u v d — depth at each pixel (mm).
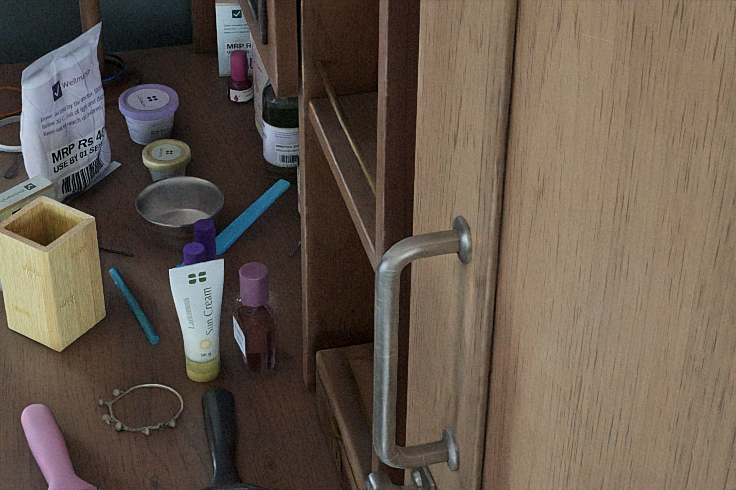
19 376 1396
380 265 705
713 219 464
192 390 1383
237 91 1763
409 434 869
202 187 1591
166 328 1452
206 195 1592
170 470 1303
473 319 699
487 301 678
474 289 691
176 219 1592
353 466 1217
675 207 488
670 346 509
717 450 487
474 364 709
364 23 1180
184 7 1950
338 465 1275
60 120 1561
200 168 1669
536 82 590
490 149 639
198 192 1596
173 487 1287
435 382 798
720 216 460
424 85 734
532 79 593
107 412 1359
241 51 1754
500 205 649
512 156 629
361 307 1341
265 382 1393
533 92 594
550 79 575
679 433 513
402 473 1124
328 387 1283
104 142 1640
